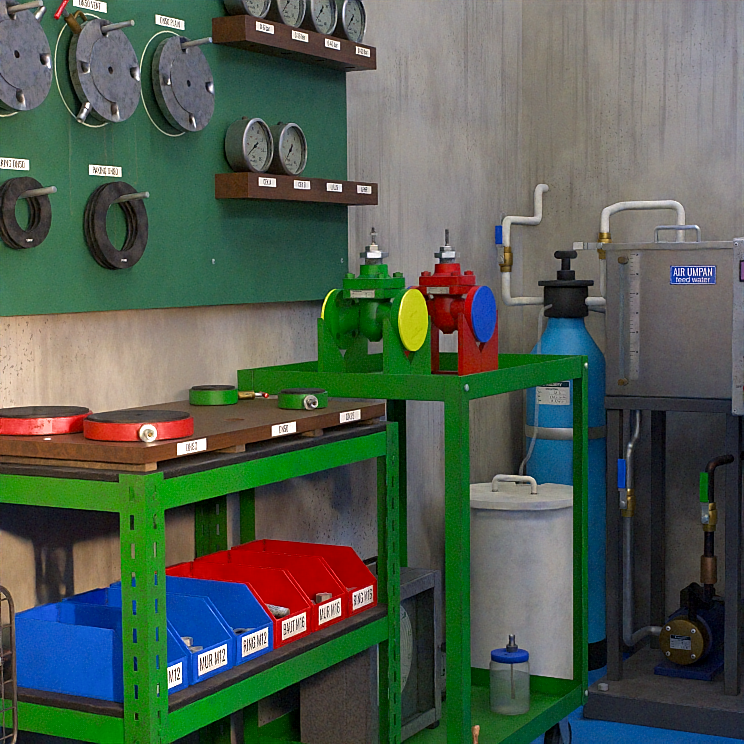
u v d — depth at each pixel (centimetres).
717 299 342.8
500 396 407.9
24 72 227.7
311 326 319.3
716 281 342.6
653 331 350.2
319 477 323.9
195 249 274.7
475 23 387.6
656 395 351.0
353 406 258.3
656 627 366.0
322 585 258.0
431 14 365.3
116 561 263.0
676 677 364.0
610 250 353.7
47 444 211.0
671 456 403.1
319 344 282.4
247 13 278.0
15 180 227.6
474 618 359.7
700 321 344.9
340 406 258.6
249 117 289.3
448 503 264.9
